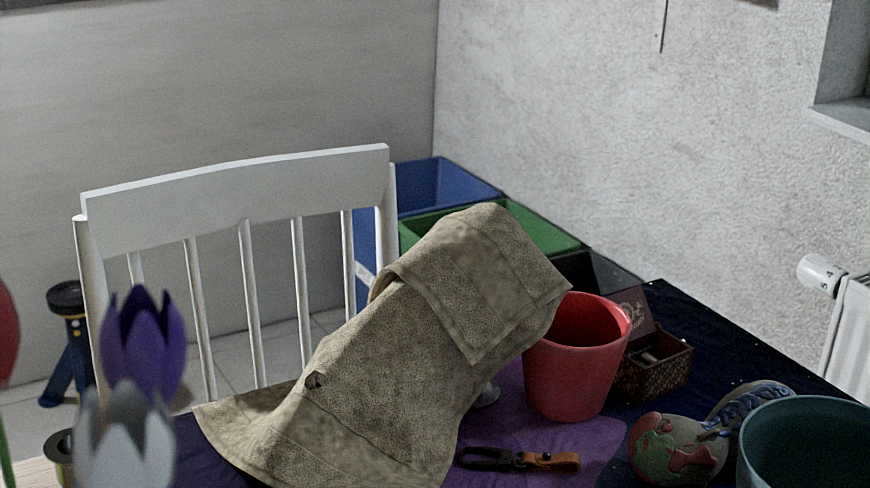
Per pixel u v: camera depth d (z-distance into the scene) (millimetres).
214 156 2216
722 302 1738
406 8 2321
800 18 1465
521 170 2205
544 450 890
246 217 1153
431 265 854
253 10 2122
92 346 1087
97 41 1970
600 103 1924
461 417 897
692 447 811
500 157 2267
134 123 2084
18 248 2056
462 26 2294
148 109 2088
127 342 354
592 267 1997
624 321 928
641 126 1835
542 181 2144
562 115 2037
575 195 2053
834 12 1420
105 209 1043
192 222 1115
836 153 1458
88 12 1935
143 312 354
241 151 2247
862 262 1454
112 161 2092
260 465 813
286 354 2364
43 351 2182
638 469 828
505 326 867
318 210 1191
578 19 1929
